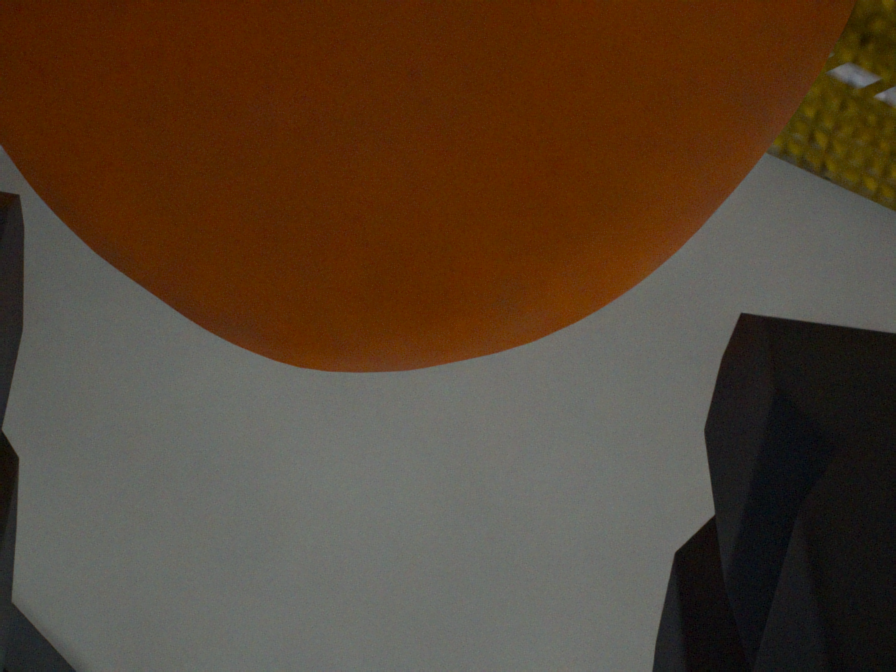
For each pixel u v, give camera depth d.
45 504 0.176
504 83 0.097
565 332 0.162
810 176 0.154
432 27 0.096
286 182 0.104
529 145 0.099
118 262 0.120
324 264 0.107
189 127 0.106
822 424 0.059
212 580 0.176
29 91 0.114
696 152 0.104
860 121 0.150
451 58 0.096
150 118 0.108
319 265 0.107
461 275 0.106
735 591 0.063
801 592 0.055
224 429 0.170
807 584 0.055
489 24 0.095
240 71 0.103
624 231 0.107
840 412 0.059
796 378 0.060
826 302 0.157
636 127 0.100
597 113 0.099
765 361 0.062
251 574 0.175
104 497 0.175
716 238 0.157
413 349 0.114
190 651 0.179
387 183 0.102
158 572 0.177
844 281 0.156
